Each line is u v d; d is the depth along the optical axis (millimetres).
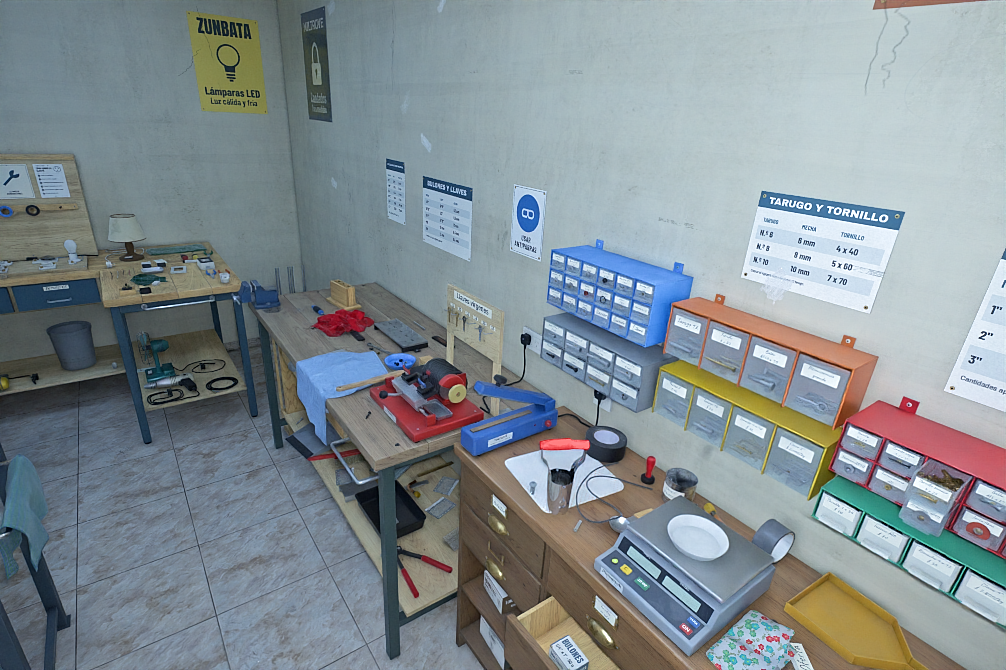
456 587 1996
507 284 2028
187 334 3907
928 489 833
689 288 1363
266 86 3713
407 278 2740
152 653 1886
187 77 3435
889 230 993
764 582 1127
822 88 1039
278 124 3840
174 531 2421
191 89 3469
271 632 1987
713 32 1194
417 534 2234
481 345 1766
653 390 1419
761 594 1146
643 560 1156
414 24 2215
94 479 2715
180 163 3574
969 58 860
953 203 911
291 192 4054
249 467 2874
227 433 3155
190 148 3578
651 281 1299
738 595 1066
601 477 1512
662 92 1328
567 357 1592
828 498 1034
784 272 1166
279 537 2423
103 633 1946
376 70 2577
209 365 3473
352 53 2762
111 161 3357
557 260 1545
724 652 1009
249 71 3622
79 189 3198
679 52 1270
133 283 2898
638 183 1441
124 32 3182
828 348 1073
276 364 3066
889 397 1047
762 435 1166
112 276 2988
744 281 1247
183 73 3416
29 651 1868
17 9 2896
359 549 2384
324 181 3489
